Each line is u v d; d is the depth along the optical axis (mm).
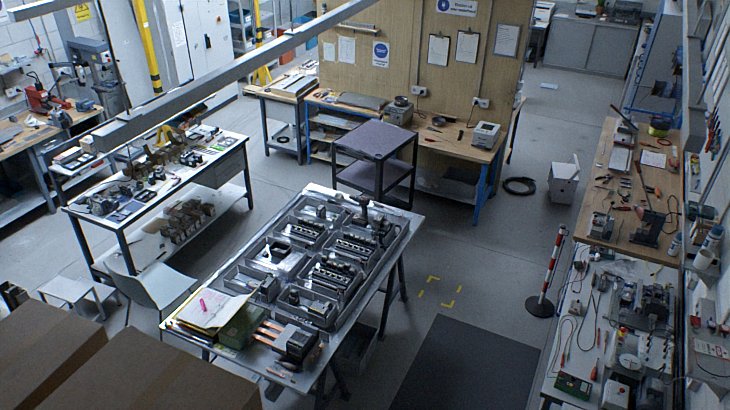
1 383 1435
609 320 3391
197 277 5044
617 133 5461
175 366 1386
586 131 7532
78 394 1317
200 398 1309
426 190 5909
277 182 6406
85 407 1287
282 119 6524
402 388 4050
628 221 4299
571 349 3236
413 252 5358
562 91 8682
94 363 1393
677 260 3912
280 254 3906
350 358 4275
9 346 1538
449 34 5430
